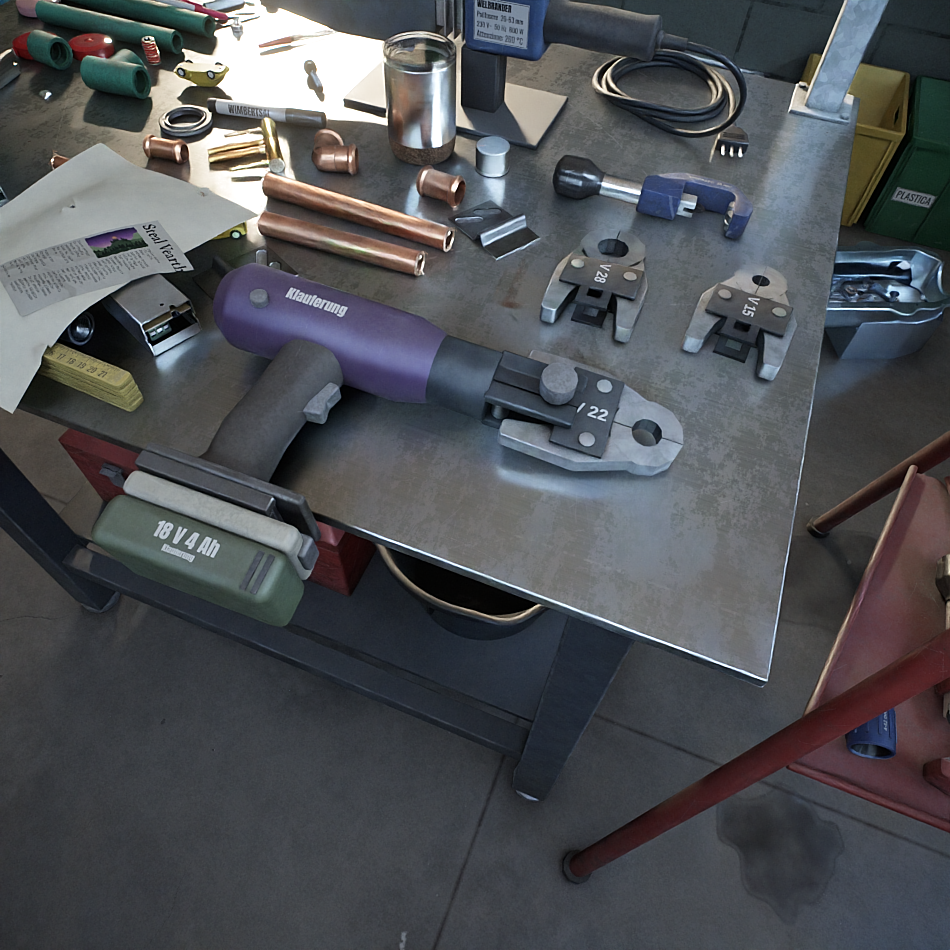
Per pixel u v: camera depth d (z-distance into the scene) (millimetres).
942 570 932
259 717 1247
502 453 527
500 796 1186
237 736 1227
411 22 763
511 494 506
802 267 669
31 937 1050
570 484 513
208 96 812
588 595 462
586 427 503
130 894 1086
